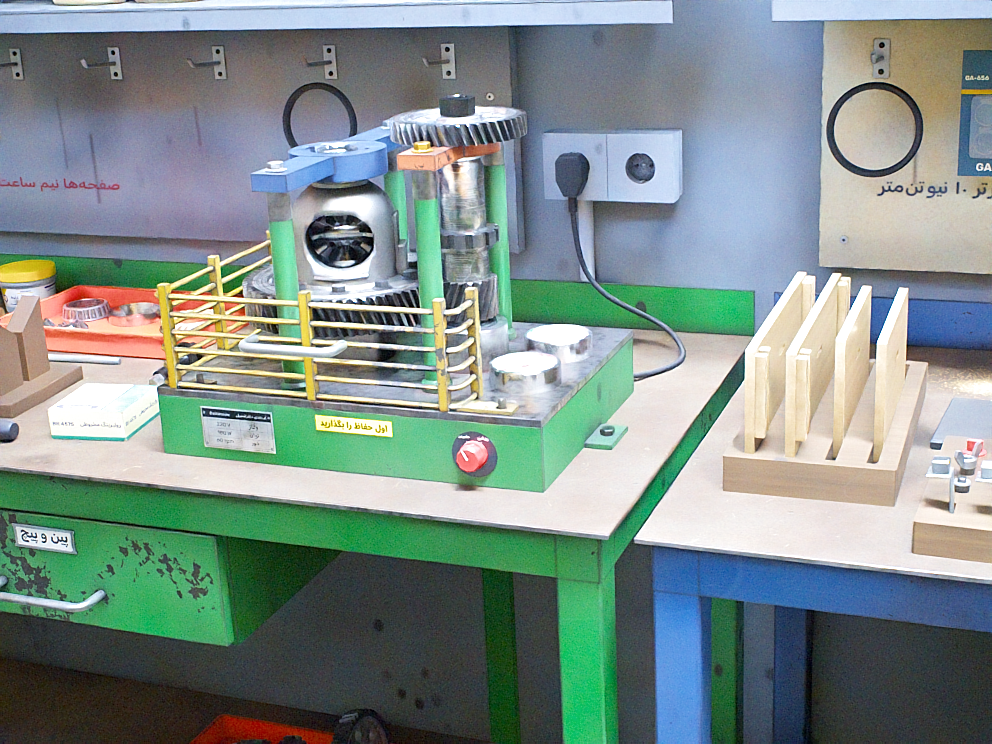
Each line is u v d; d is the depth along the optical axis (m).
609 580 1.381
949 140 1.700
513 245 1.940
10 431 1.626
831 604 1.279
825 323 1.527
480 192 1.513
